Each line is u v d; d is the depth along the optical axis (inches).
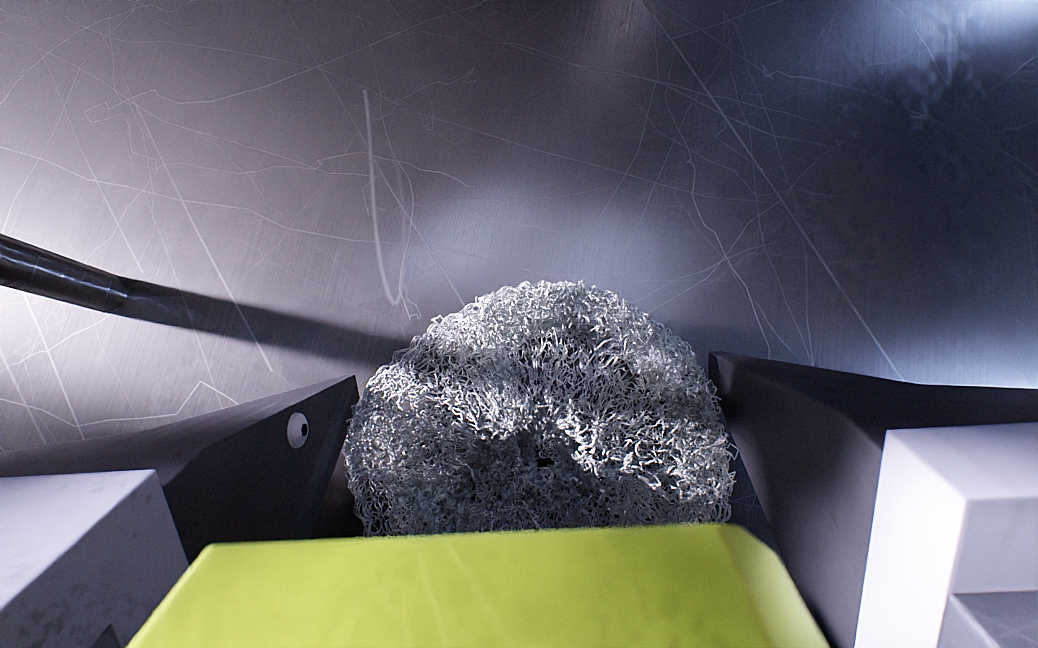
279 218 5.54
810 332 5.11
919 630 2.09
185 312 5.37
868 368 5.02
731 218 5.37
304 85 5.85
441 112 5.72
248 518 3.07
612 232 5.38
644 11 5.89
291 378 5.20
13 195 5.71
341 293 5.35
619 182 5.49
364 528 4.50
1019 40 5.65
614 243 5.36
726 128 5.57
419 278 5.36
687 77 5.70
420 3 6.01
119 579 2.17
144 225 5.58
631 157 5.54
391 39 5.93
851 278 5.20
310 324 5.30
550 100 5.71
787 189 5.41
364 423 4.33
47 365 5.31
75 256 5.54
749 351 5.09
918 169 5.40
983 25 5.70
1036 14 5.71
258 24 6.03
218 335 5.31
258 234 5.51
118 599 2.16
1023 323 5.05
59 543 1.99
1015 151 5.40
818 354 5.06
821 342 5.08
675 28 5.83
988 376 4.96
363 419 4.38
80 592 2.00
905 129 5.45
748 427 3.80
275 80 5.88
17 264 4.29
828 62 5.68
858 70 5.65
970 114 5.46
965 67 5.57
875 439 2.32
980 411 2.45
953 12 5.75
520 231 5.42
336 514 4.92
